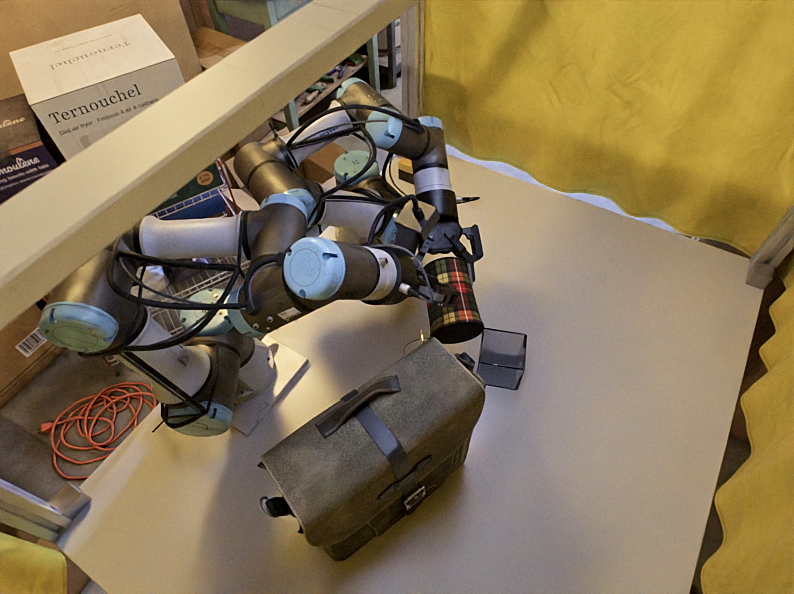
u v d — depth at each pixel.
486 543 0.783
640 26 0.924
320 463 0.581
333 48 0.257
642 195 1.145
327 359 0.993
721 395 0.915
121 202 0.189
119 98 1.277
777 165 0.966
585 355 0.976
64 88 1.214
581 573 0.753
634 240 1.150
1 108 1.338
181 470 0.871
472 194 1.263
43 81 1.239
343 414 0.604
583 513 0.804
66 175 0.194
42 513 0.762
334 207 0.844
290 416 0.923
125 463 0.882
